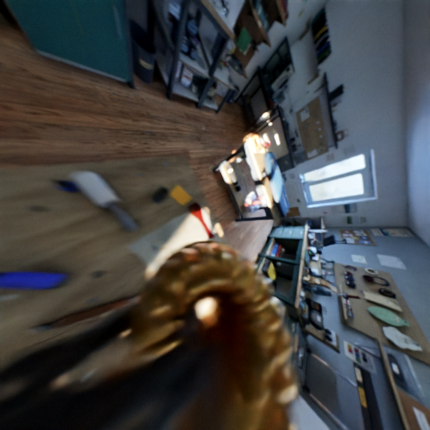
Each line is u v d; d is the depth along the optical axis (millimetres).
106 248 311
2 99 656
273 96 2584
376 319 1287
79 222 284
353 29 1639
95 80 962
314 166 2649
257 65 2142
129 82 1105
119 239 332
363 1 1512
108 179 334
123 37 832
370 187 2286
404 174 1889
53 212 260
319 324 1208
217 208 1790
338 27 1708
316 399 983
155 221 407
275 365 94
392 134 1800
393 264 1689
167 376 52
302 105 2334
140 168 397
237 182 1753
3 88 663
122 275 326
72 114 841
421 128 1454
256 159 1286
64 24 690
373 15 1509
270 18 1545
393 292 1419
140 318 97
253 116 2934
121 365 82
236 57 1824
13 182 231
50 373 50
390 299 1356
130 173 375
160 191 334
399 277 1535
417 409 775
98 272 295
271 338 103
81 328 264
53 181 266
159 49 1351
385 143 1879
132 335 85
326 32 1711
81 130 862
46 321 235
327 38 1760
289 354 99
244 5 1319
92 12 694
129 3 998
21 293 221
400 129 1737
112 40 823
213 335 137
